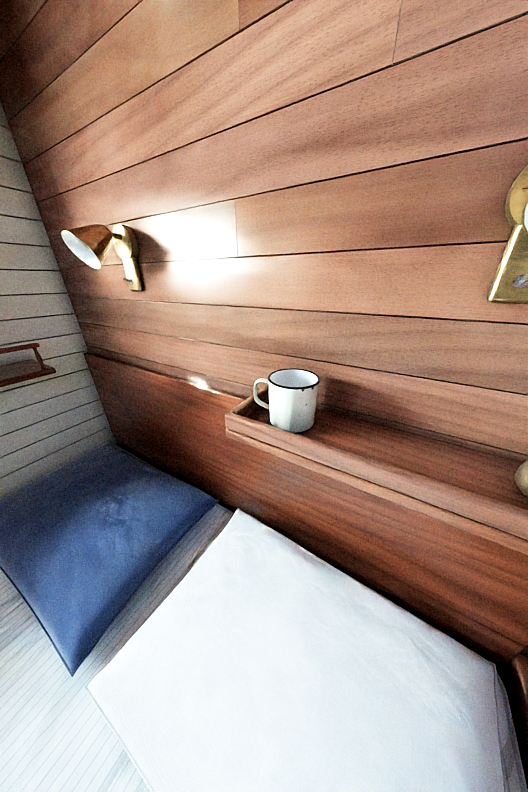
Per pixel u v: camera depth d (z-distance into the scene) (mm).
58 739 381
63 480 698
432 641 410
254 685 345
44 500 636
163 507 641
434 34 237
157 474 759
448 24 230
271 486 619
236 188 394
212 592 460
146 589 565
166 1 343
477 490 287
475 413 342
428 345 339
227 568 498
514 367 301
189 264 504
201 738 314
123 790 342
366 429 404
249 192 385
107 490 664
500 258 271
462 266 290
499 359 306
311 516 583
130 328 710
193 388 630
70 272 763
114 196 540
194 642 394
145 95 412
